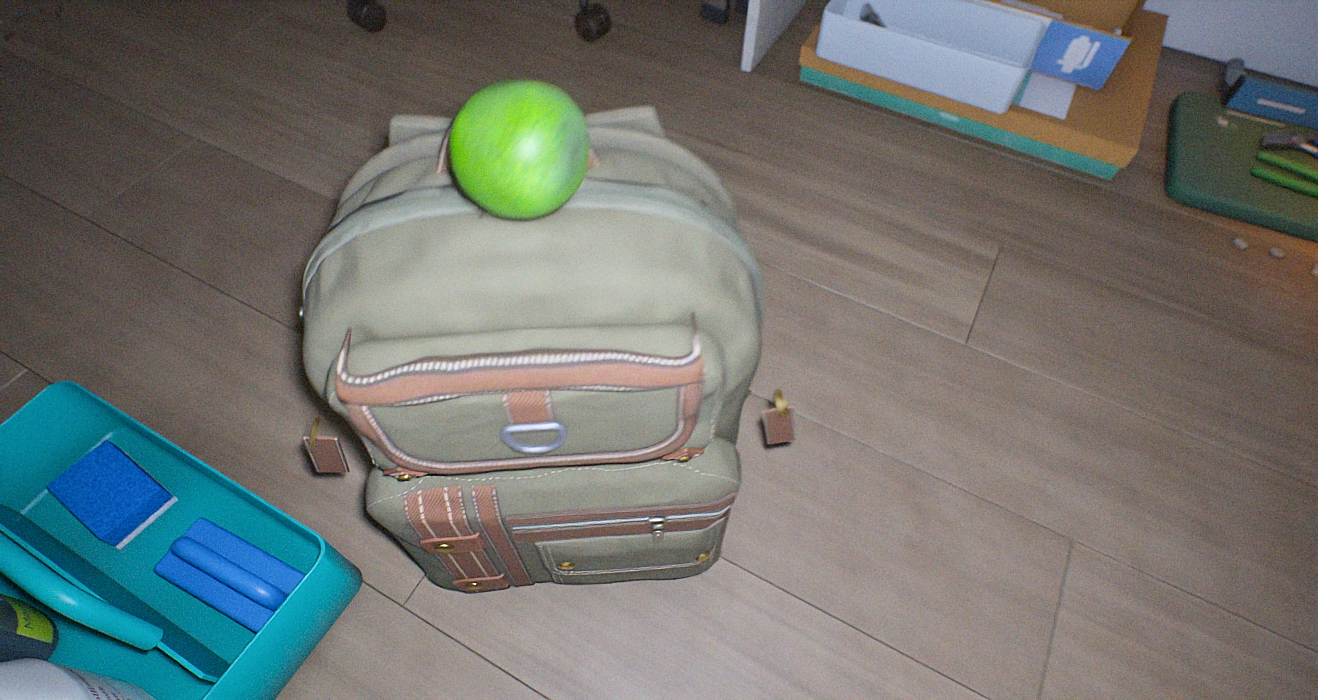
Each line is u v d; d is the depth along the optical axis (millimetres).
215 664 579
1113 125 992
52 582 474
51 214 943
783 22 1203
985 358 836
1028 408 797
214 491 720
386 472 449
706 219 418
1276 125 1053
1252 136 1038
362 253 384
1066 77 1043
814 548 700
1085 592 680
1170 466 759
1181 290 902
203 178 988
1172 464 760
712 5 1211
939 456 761
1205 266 926
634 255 381
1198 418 794
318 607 612
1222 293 900
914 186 1005
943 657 644
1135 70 1069
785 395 802
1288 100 1035
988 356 837
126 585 665
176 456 736
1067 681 634
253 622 614
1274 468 760
